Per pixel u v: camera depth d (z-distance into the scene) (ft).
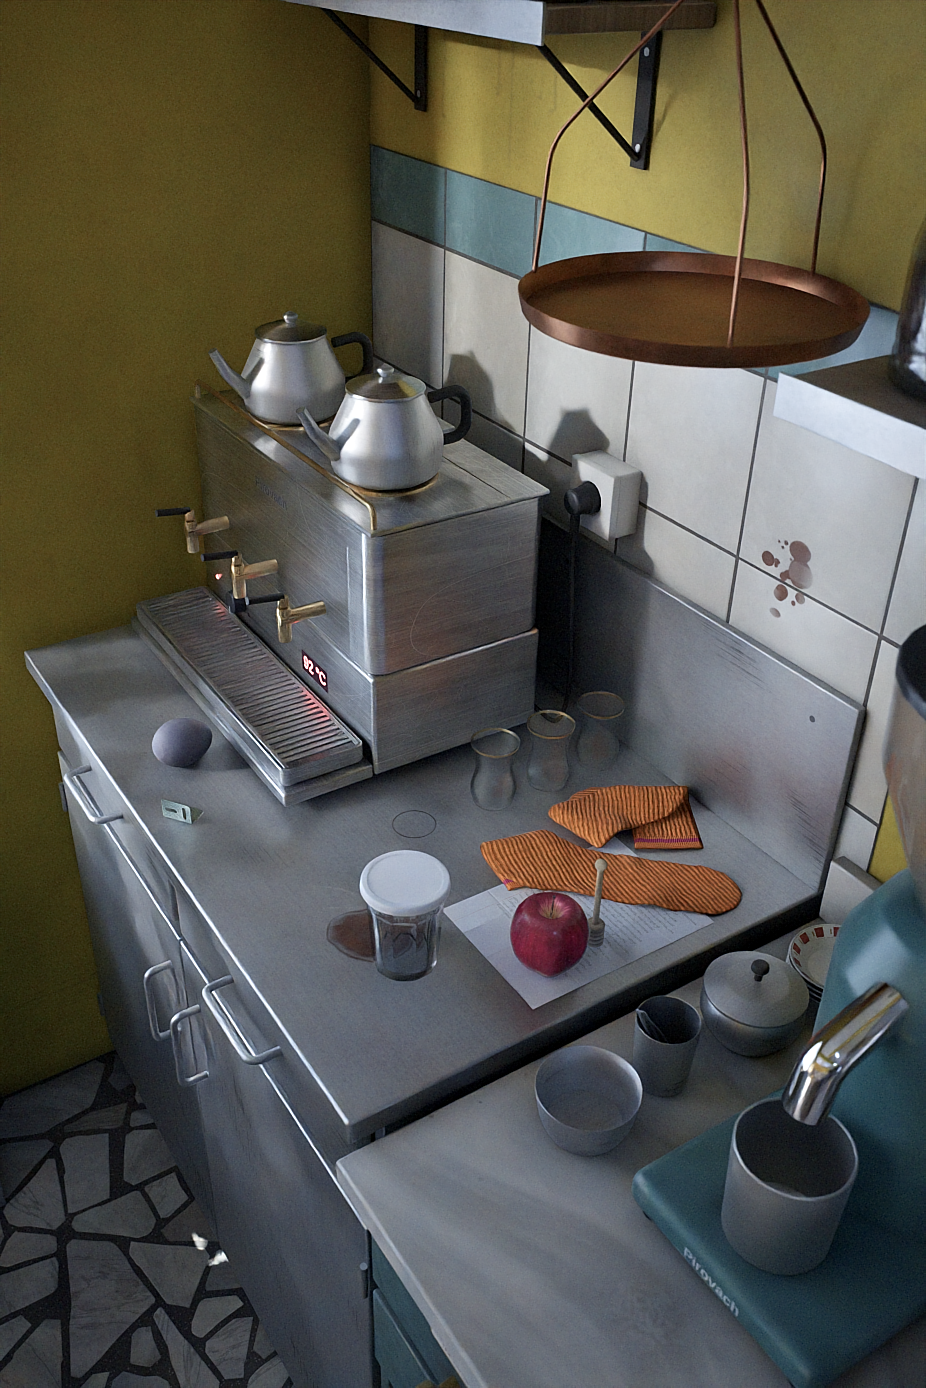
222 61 5.304
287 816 4.889
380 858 4.139
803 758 4.443
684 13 3.845
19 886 6.680
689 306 3.682
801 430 4.082
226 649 5.579
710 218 4.173
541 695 5.662
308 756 4.921
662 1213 3.390
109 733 5.336
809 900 4.568
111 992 6.793
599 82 4.438
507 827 4.861
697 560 4.688
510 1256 3.410
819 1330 3.098
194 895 4.497
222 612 5.868
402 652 4.821
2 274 5.221
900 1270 3.238
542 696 5.655
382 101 5.644
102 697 5.569
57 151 5.117
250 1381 5.938
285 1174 4.713
